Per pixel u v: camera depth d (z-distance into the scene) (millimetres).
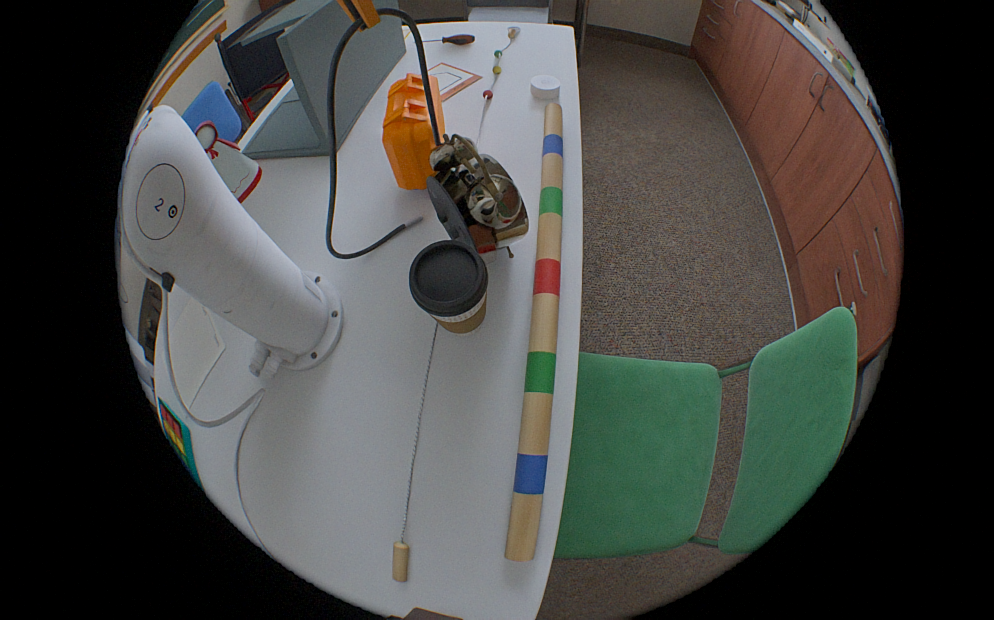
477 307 275
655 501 426
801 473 195
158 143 91
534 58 636
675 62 2071
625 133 1575
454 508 247
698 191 1385
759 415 365
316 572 157
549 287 343
